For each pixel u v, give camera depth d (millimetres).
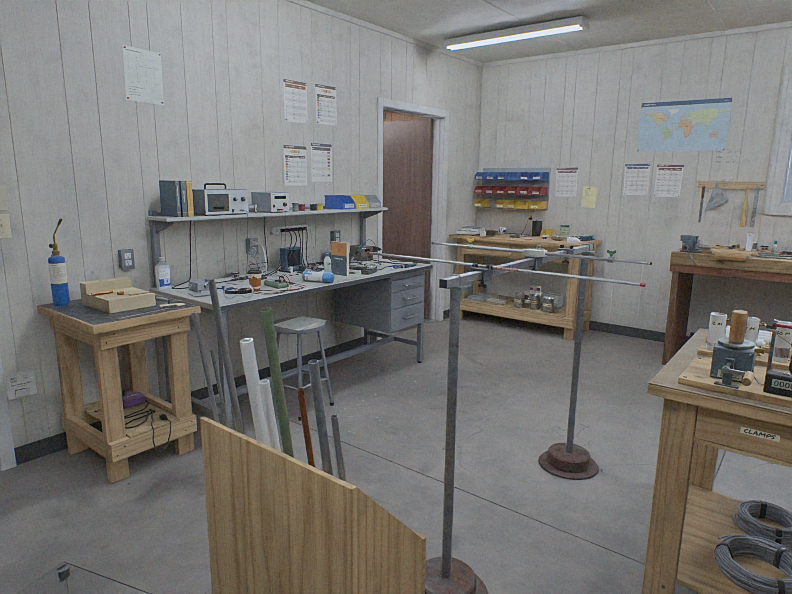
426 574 1925
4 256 2607
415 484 2635
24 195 2639
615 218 5150
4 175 2564
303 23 3823
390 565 1394
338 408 3503
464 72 5493
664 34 4547
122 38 2895
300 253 3889
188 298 2945
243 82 3508
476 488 2607
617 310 5269
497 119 5732
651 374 4197
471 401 3640
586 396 3749
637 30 4438
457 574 1927
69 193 2793
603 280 1593
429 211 5551
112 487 2579
